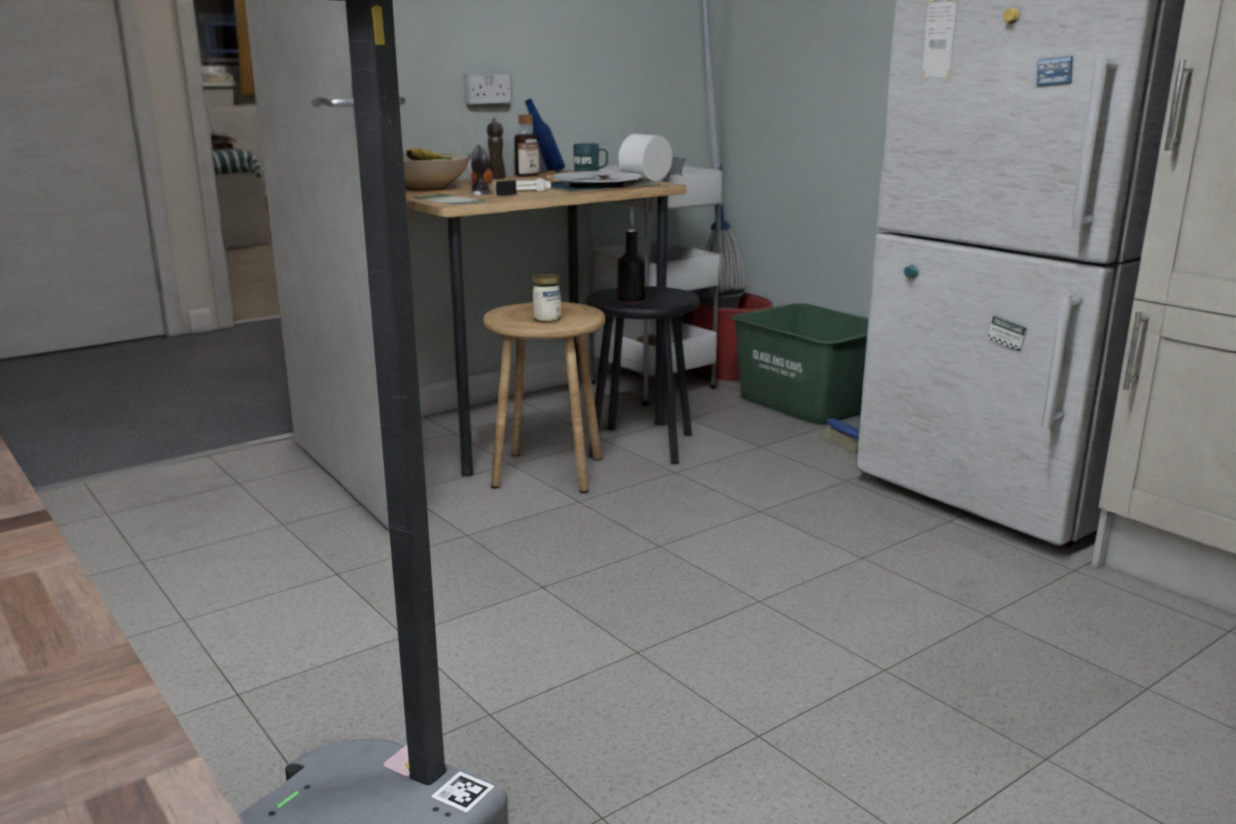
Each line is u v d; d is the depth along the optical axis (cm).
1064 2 207.2
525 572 231.0
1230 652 199.6
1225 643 202.7
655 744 172.9
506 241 335.9
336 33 217.5
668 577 228.7
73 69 382.7
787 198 361.1
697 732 176.0
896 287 254.5
